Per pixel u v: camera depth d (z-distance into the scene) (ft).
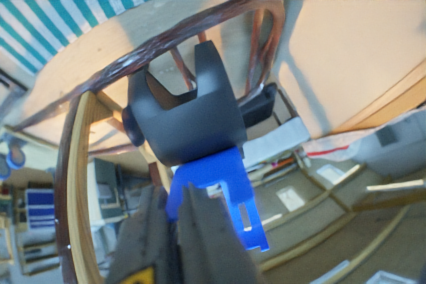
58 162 0.490
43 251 4.772
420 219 3.006
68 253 0.313
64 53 0.646
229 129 0.239
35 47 0.468
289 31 1.248
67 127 0.580
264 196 18.068
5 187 3.474
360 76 0.725
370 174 12.743
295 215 13.321
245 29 1.098
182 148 0.247
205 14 0.700
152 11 0.731
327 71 1.021
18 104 0.648
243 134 0.250
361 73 0.708
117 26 0.712
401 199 4.911
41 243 4.960
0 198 1.501
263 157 5.500
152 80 0.271
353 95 0.844
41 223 4.328
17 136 0.800
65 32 0.538
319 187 15.334
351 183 13.395
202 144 0.248
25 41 0.392
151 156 1.588
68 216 0.389
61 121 1.119
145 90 0.217
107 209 5.208
